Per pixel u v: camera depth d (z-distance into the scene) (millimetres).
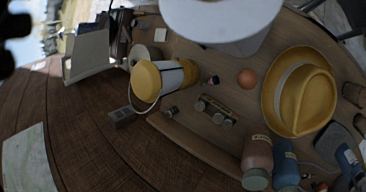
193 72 348
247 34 66
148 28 512
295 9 161
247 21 62
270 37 241
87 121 358
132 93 637
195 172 341
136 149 352
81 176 189
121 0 1612
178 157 378
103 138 333
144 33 534
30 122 166
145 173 290
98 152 281
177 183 292
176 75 282
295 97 175
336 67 134
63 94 402
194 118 459
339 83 137
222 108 355
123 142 355
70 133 275
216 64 352
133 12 501
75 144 256
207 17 75
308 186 238
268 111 303
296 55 212
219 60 343
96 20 678
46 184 87
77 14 4068
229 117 344
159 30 462
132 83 254
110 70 820
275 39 235
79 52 373
